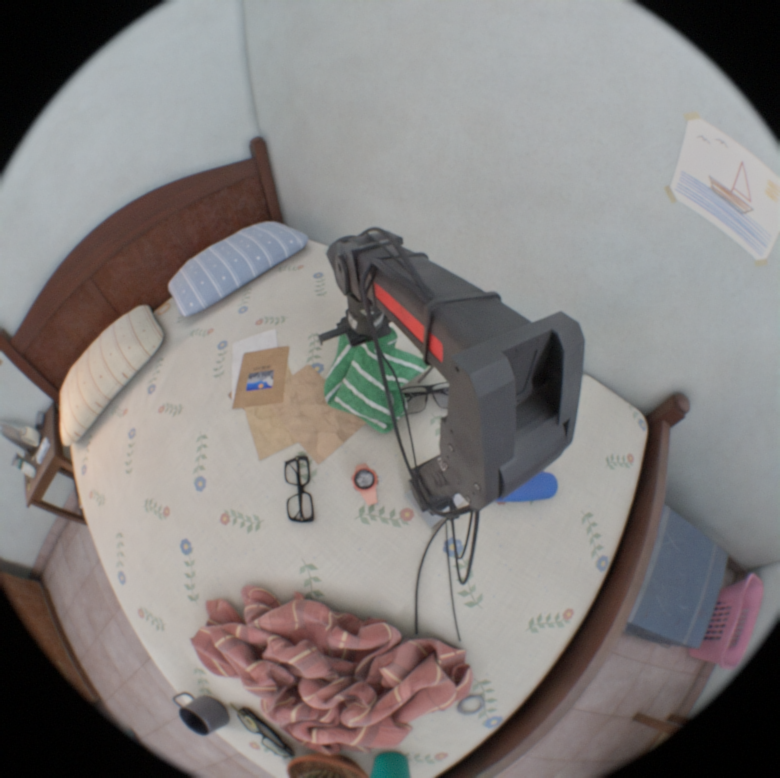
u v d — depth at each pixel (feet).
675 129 0.570
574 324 0.440
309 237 4.022
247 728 0.549
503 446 0.444
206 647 0.803
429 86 1.383
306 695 0.701
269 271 3.150
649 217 1.170
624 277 1.626
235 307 2.755
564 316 0.460
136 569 1.179
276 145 2.800
